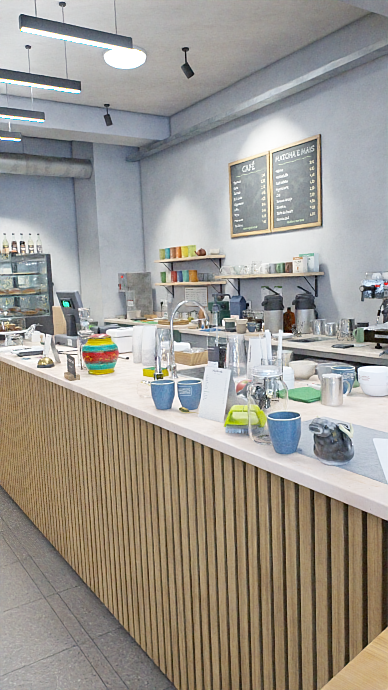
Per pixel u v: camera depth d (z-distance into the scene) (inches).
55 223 276.98
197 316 225.37
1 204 262.35
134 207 270.29
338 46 162.60
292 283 188.73
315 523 46.00
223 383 61.29
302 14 151.64
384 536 40.48
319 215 174.41
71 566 107.57
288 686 51.94
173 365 87.73
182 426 60.07
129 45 118.64
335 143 167.12
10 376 124.97
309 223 178.39
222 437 55.17
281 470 46.84
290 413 50.74
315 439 46.06
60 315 147.08
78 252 284.45
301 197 180.64
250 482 53.00
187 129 218.51
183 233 243.15
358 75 157.71
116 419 78.37
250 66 188.05
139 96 214.35
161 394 66.80
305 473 44.48
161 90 208.51
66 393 94.90
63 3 139.54
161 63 182.26
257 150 196.97
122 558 81.14
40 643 85.36
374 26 151.71
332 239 171.86
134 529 77.18
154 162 258.02
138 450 73.00
